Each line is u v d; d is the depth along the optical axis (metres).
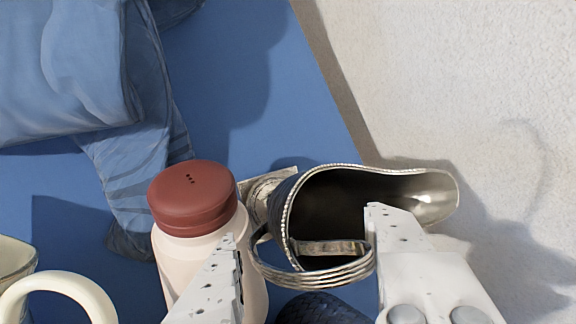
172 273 0.138
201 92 0.224
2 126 0.134
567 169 0.182
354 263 0.081
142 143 0.176
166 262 0.136
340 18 0.300
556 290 0.227
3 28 0.120
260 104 0.238
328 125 0.255
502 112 0.201
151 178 0.175
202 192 0.127
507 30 0.176
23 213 0.189
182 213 0.121
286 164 0.242
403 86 0.267
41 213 0.192
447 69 0.222
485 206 0.248
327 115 0.255
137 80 0.170
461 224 0.283
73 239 0.196
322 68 0.371
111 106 0.137
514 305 0.271
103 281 0.200
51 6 0.123
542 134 0.185
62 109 0.134
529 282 0.245
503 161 0.216
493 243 0.259
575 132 0.170
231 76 0.232
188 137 0.204
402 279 0.059
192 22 0.225
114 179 0.173
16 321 0.122
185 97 0.221
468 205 0.264
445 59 0.219
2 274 0.155
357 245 0.096
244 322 0.168
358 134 0.368
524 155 0.201
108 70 0.129
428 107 0.253
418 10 0.221
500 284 0.274
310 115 0.250
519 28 0.171
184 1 0.204
